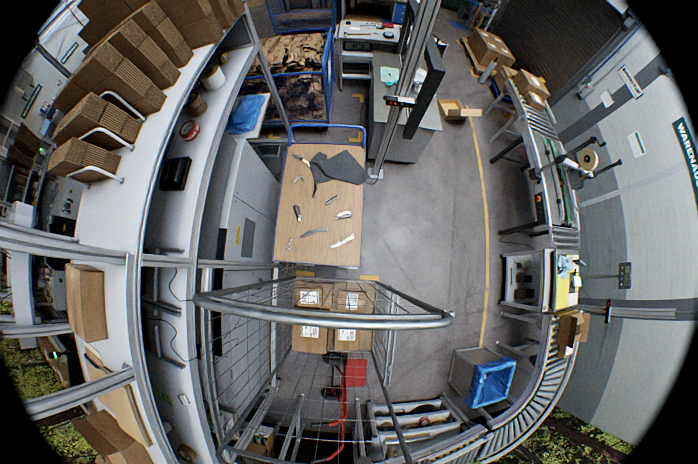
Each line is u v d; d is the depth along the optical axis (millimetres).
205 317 583
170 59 504
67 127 241
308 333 1702
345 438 1760
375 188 2337
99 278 408
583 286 1627
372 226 2269
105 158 427
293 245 1335
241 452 487
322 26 2509
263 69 1182
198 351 793
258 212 1750
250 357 1554
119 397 322
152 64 401
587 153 1045
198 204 778
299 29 2497
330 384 1989
